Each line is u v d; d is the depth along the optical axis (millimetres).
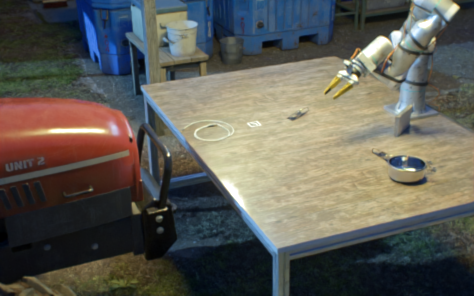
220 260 4055
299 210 2832
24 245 2962
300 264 4000
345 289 3774
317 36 7705
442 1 3123
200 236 4303
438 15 3132
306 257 4055
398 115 3418
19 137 2759
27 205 2842
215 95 4019
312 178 3077
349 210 2823
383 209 2824
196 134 3533
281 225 2733
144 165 5166
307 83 4159
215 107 3853
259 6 7258
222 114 3761
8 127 2778
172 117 3740
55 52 7739
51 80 6875
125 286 3852
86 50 7718
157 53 5373
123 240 3183
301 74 4305
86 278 3940
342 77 3297
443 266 3959
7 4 9752
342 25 8456
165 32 5858
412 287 3790
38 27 8647
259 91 4059
